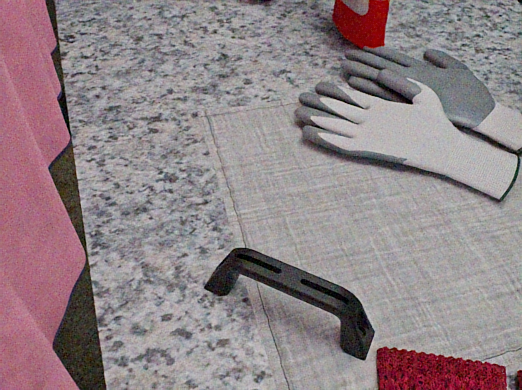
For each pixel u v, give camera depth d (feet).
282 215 1.543
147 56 2.084
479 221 1.560
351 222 1.536
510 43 2.279
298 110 1.778
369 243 1.486
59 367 0.979
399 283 1.398
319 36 2.241
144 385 1.186
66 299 1.293
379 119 1.727
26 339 0.809
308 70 2.066
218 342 1.264
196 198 1.579
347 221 1.538
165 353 1.240
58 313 1.248
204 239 1.474
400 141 1.661
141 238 1.468
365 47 2.066
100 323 1.286
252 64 2.078
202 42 2.171
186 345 1.256
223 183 1.623
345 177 1.664
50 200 1.148
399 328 1.307
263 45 2.175
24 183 1.034
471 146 1.690
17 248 1.017
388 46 2.208
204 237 1.479
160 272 1.393
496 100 1.982
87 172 1.634
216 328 1.289
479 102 1.838
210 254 1.439
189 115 1.847
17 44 1.340
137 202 1.558
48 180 1.134
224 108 1.878
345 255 1.453
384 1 1.923
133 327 1.282
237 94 1.942
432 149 1.651
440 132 1.696
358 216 1.553
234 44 2.171
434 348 1.275
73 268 1.318
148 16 2.295
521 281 1.419
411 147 1.650
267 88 1.975
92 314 4.415
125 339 1.260
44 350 0.893
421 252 1.472
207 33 2.220
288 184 1.632
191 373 1.210
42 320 1.162
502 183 1.590
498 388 1.169
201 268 1.407
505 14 2.466
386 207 1.583
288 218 1.536
